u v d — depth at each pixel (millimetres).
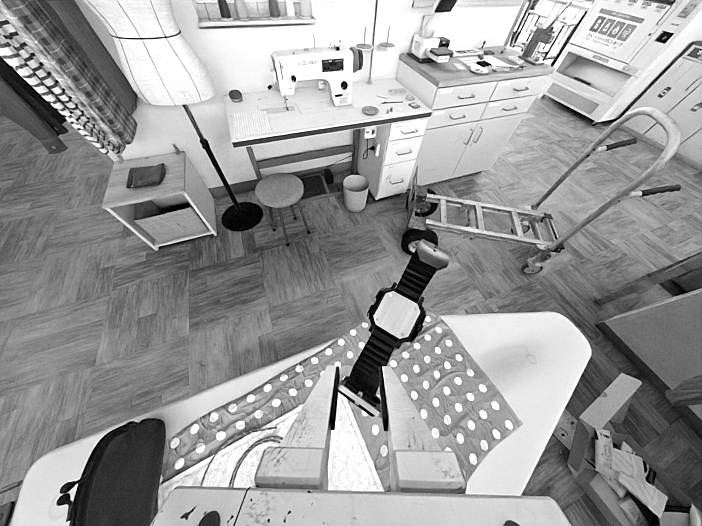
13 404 1088
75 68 847
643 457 1063
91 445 395
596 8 2653
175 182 1372
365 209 1935
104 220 1735
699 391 767
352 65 1244
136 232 1442
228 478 376
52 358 1203
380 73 1640
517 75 1485
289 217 1842
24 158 2093
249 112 1290
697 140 2470
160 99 1019
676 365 1164
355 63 1235
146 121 1367
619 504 982
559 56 3310
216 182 1828
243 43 1258
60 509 352
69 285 1433
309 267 1589
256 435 409
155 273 1507
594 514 973
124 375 1176
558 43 5144
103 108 940
